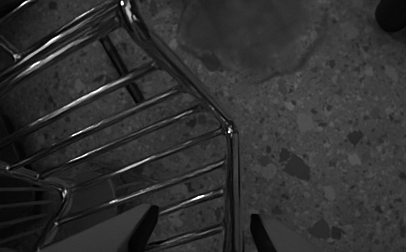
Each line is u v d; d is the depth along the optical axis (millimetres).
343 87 279
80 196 293
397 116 268
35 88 360
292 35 289
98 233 70
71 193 143
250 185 302
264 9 294
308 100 287
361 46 275
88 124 343
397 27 249
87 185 140
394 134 269
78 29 92
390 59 269
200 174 115
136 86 324
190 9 312
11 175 119
